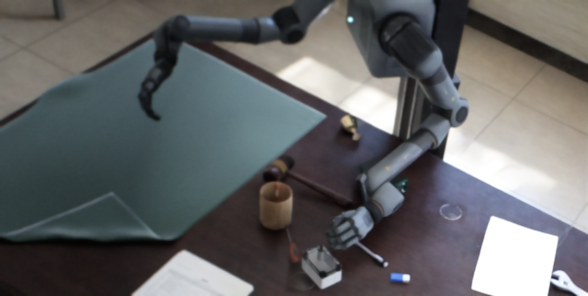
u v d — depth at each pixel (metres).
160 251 2.295
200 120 2.647
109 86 2.659
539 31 4.494
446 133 2.608
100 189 2.388
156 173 2.469
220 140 2.610
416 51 2.335
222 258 2.324
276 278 2.318
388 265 2.431
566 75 4.553
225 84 2.778
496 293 2.446
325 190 2.529
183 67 2.789
